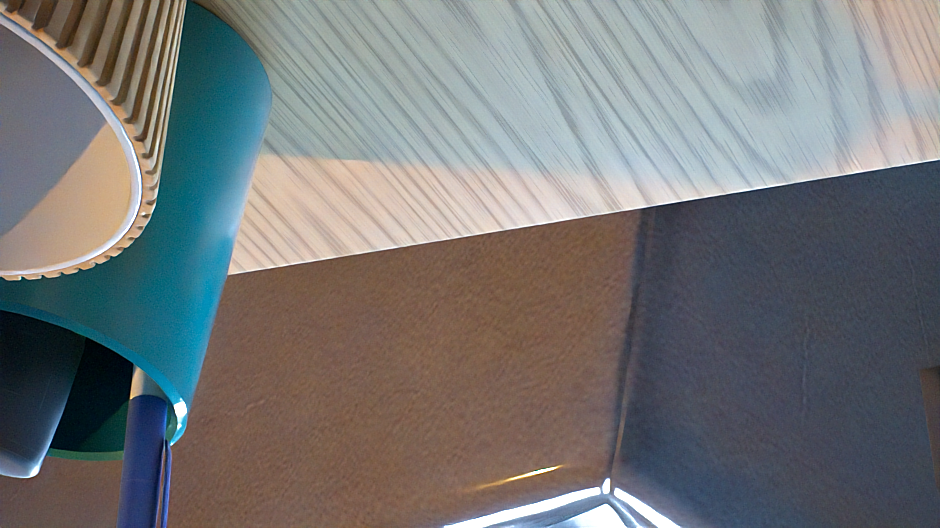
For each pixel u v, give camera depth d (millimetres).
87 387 452
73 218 342
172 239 407
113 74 288
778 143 447
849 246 801
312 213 513
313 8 433
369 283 819
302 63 452
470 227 505
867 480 762
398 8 427
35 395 418
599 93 442
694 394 692
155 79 307
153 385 408
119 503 393
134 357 390
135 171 305
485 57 437
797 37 411
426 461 731
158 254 402
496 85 446
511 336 725
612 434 666
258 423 836
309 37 443
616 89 439
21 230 348
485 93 450
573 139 460
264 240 531
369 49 443
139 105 297
